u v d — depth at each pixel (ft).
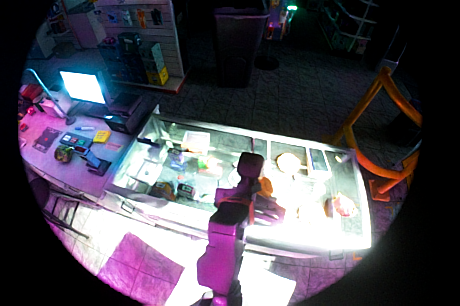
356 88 8.912
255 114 7.655
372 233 4.390
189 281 2.008
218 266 0.753
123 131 3.204
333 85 9.041
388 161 5.993
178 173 4.182
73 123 3.435
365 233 2.038
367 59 11.093
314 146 2.881
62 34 10.090
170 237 4.600
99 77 2.861
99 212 4.952
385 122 7.307
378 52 11.954
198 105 8.037
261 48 11.619
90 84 2.980
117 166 2.743
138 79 8.438
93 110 3.621
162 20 6.458
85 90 3.103
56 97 3.268
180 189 2.923
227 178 4.099
